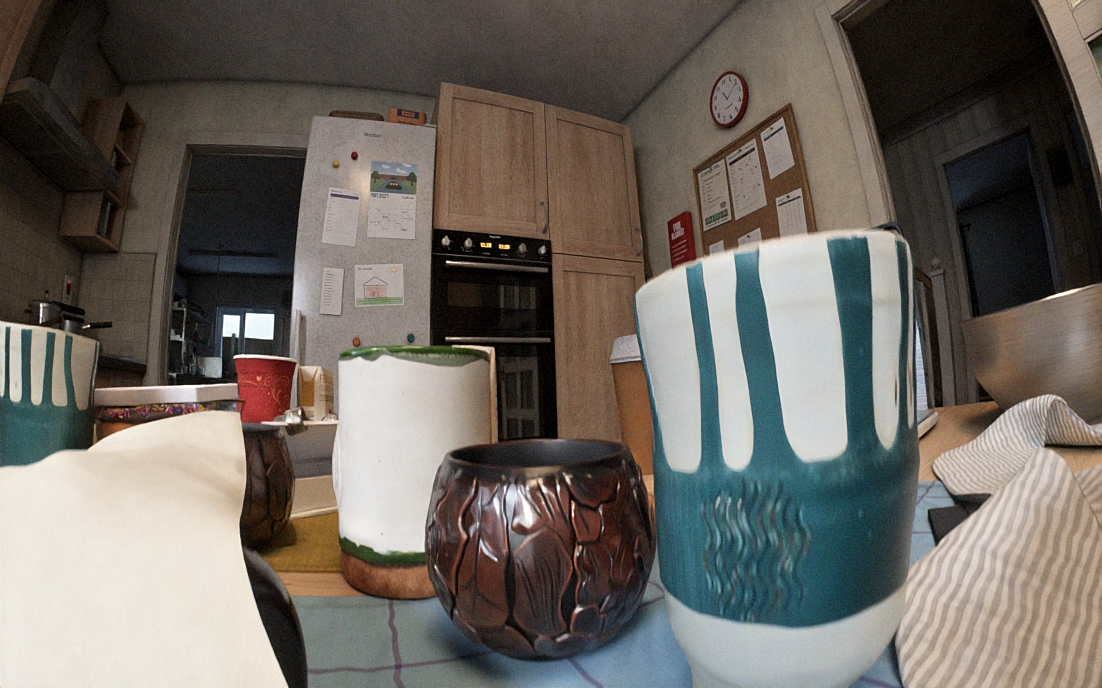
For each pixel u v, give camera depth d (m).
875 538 0.057
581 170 2.240
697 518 0.078
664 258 2.479
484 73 2.391
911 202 2.588
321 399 0.448
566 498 0.113
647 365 0.101
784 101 1.624
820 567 0.059
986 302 3.704
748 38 1.796
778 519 0.064
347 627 0.128
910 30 1.669
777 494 0.065
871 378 0.062
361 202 1.629
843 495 0.060
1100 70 0.345
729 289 0.074
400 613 0.145
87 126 1.308
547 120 2.192
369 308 1.584
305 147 2.153
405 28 1.965
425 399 0.175
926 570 0.081
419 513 0.165
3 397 0.088
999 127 1.747
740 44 1.851
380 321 1.595
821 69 1.418
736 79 1.863
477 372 0.198
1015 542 0.059
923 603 0.073
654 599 0.153
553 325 1.992
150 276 1.657
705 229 2.131
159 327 1.649
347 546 0.163
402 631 0.131
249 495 0.169
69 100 1.004
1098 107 0.365
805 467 0.063
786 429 0.066
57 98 0.880
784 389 0.067
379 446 0.166
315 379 0.447
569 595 0.105
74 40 0.936
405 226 1.693
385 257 1.641
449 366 0.184
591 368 2.076
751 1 1.749
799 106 1.547
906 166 2.610
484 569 0.107
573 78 2.480
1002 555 0.060
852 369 0.062
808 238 0.066
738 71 1.880
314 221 1.534
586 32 2.105
